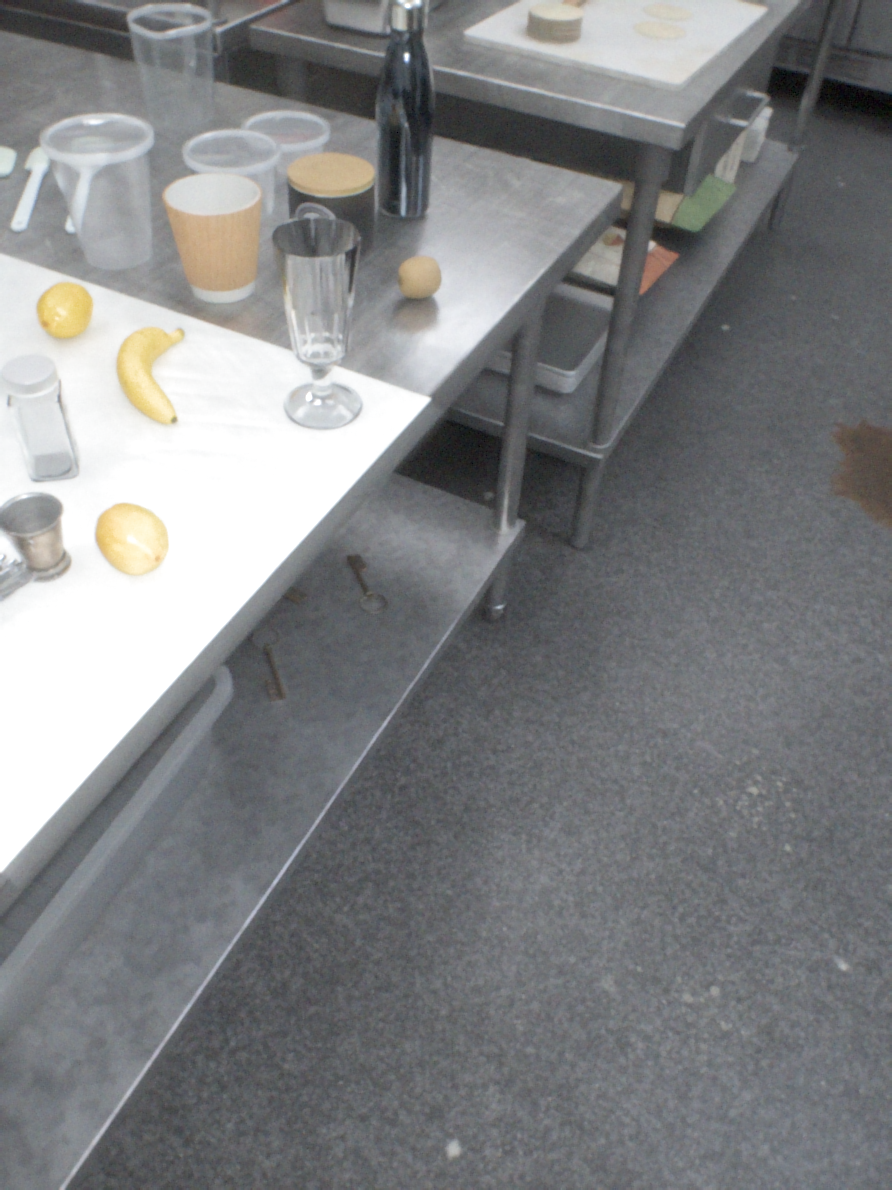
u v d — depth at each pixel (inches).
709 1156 52.20
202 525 34.16
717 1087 54.67
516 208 51.99
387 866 63.00
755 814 66.98
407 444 39.80
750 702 73.59
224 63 66.67
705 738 71.13
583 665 75.23
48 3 69.05
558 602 79.60
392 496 72.96
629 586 81.25
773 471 92.59
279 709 59.28
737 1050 56.12
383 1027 56.08
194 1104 52.71
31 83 60.88
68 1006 46.66
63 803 26.83
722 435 96.00
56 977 47.00
